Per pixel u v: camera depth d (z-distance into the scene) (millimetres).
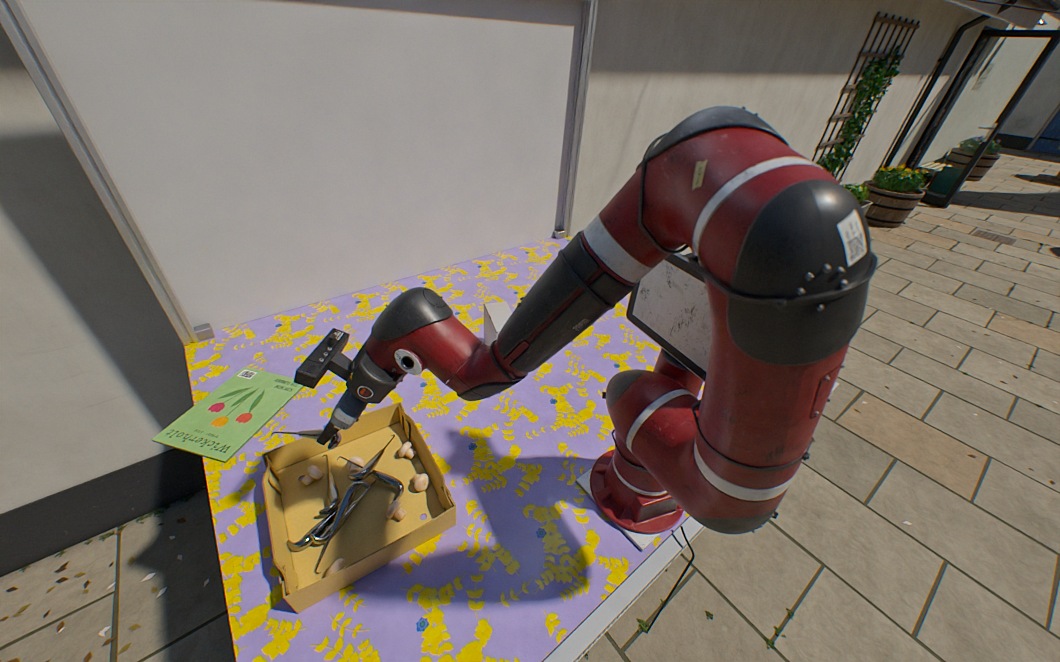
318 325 1358
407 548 771
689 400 605
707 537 1713
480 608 712
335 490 847
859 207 255
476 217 1715
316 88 1157
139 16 897
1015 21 4867
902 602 1546
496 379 551
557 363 1260
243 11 992
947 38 4535
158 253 1121
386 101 1284
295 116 1159
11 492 1362
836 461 2068
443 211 1604
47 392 1287
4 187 1029
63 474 1428
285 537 780
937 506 1888
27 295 1151
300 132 1185
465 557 780
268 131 1138
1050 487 2005
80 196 1117
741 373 321
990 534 1788
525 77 1537
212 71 1010
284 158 1192
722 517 499
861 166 4943
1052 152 9863
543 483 918
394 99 1296
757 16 2431
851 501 1886
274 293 1362
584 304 458
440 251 1688
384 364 594
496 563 774
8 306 1139
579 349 1323
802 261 254
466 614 703
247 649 649
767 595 1542
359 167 1332
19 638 1326
